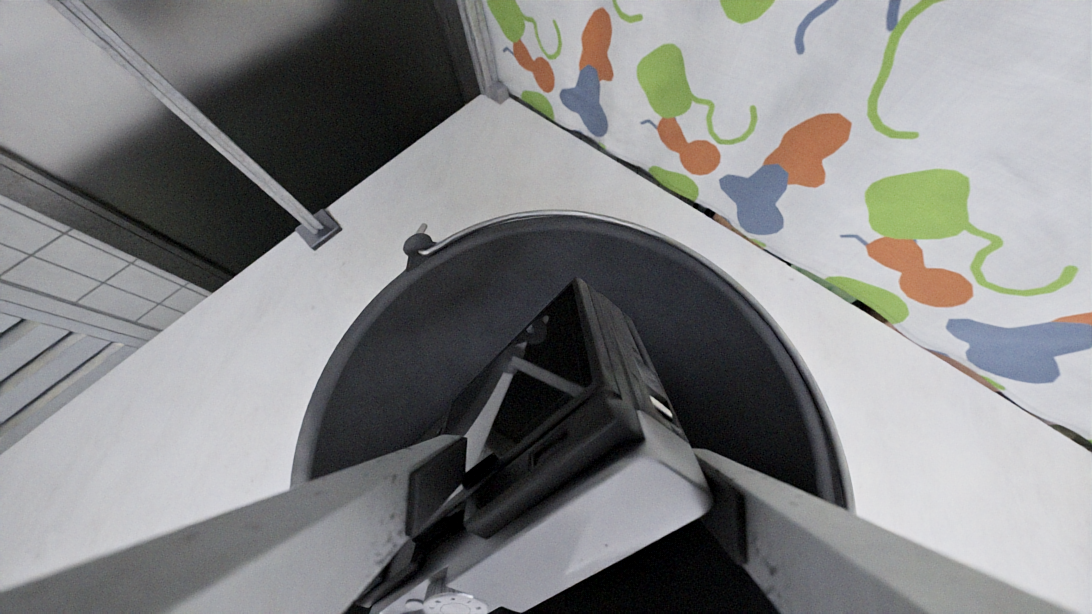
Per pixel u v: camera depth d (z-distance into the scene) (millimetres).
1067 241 288
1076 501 365
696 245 531
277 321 547
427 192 625
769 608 173
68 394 768
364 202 630
